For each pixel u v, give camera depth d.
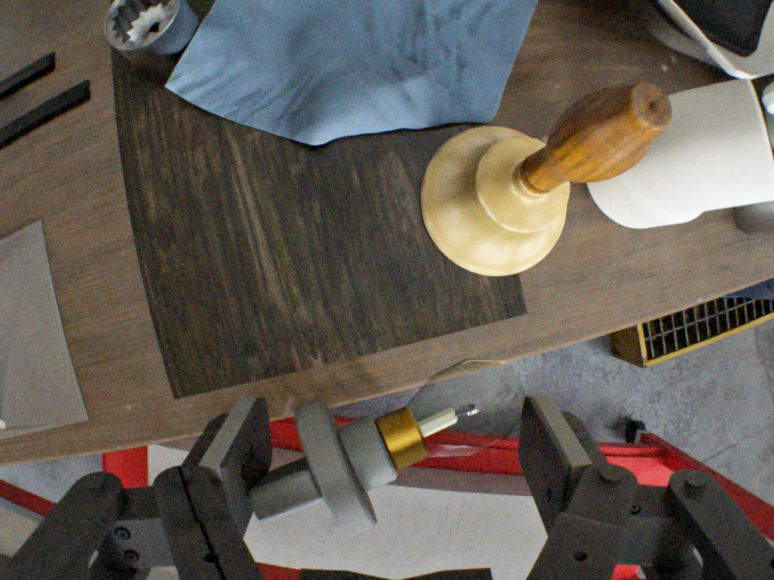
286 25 0.252
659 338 1.016
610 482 0.087
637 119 0.104
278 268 0.260
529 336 0.268
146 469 0.909
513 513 0.833
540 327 0.268
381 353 0.266
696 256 0.270
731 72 0.202
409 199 0.261
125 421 0.264
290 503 0.109
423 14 0.254
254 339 0.262
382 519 0.826
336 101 0.239
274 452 0.885
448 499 0.827
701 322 1.027
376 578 0.070
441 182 0.246
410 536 0.829
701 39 0.192
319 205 0.259
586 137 0.122
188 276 0.259
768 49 0.224
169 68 0.237
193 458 0.106
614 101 0.110
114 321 0.260
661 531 0.083
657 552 0.084
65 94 0.246
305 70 0.247
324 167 0.258
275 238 0.259
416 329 0.264
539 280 0.267
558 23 0.259
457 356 0.268
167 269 0.258
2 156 0.251
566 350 1.147
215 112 0.249
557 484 0.101
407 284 0.263
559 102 0.262
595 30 0.260
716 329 1.013
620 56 0.262
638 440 1.079
